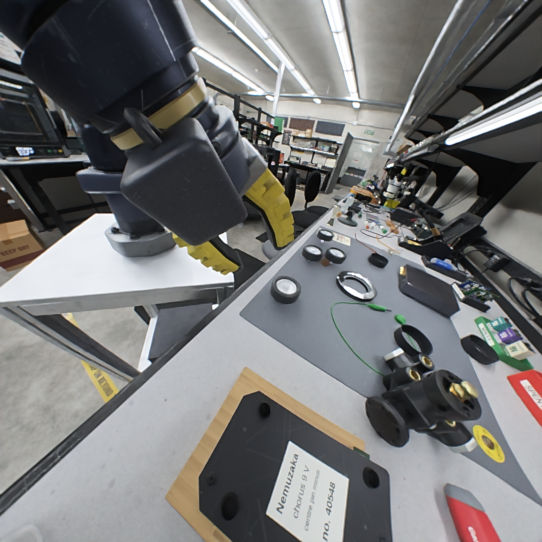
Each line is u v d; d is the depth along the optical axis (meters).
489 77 0.770
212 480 0.085
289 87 4.336
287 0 1.639
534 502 0.130
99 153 0.234
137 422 0.143
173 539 0.094
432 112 1.388
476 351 0.256
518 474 0.142
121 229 0.334
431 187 1.695
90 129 0.212
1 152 0.821
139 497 0.106
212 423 0.149
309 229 0.638
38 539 0.086
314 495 0.086
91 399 0.612
